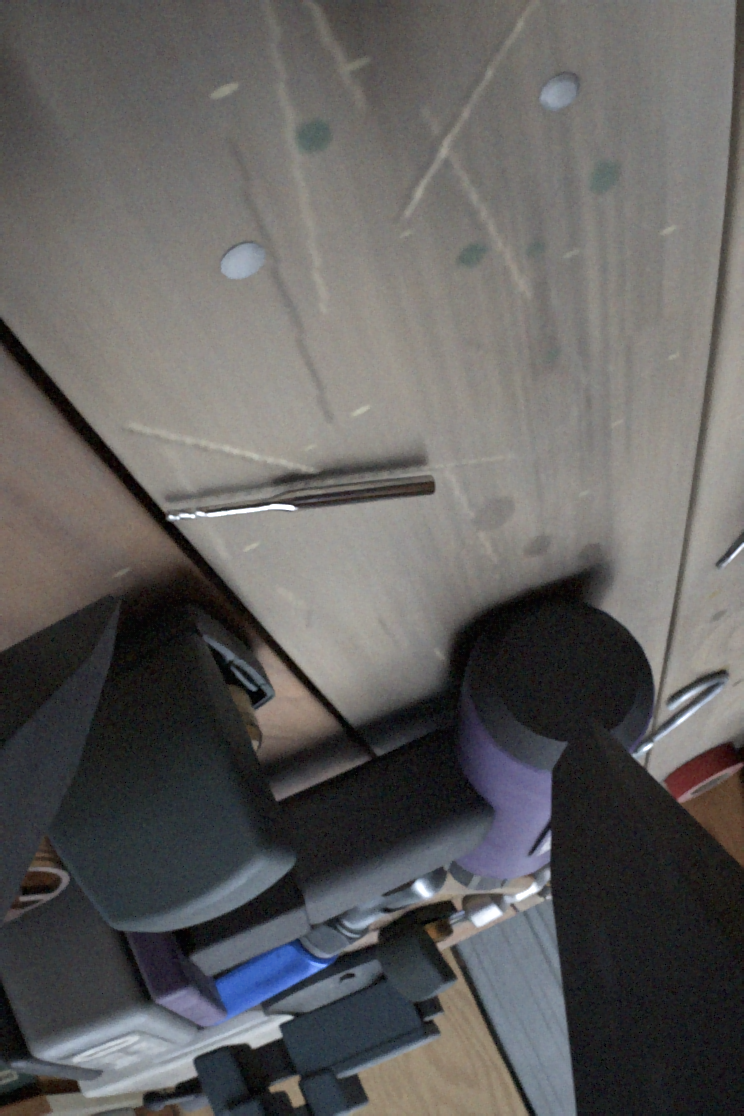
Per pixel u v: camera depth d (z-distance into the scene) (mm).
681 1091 83
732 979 80
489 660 325
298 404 206
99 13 116
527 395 238
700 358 256
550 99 160
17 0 109
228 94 136
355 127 151
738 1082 75
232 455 211
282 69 136
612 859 104
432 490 238
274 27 129
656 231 204
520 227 187
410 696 377
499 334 213
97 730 221
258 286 173
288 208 160
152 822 215
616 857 103
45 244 145
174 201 149
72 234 146
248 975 584
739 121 186
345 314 188
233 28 127
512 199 179
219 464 211
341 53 138
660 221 201
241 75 134
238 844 214
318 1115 842
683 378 261
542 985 2423
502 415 241
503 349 218
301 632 294
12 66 117
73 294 156
